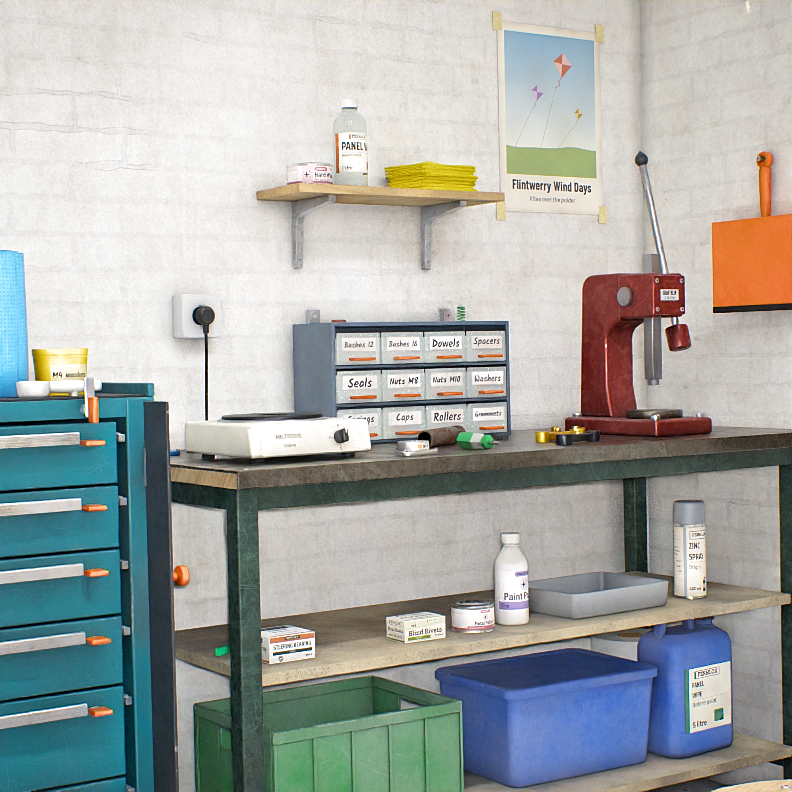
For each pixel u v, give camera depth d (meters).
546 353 3.591
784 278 3.313
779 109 3.391
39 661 2.399
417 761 2.846
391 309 3.352
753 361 3.479
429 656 2.768
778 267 3.325
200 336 3.050
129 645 2.494
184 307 3.030
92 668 2.448
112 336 2.995
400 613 3.147
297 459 2.727
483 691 3.057
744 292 3.408
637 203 3.741
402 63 3.359
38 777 2.401
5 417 2.362
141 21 3.021
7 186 2.876
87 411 2.415
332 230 3.267
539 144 3.569
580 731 3.089
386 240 3.342
